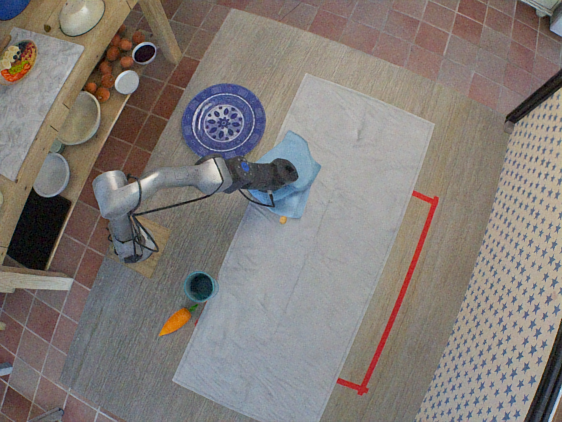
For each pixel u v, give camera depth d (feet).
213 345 3.626
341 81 4.114
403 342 3.625
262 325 3.661
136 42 6.393
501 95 7.047
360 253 3.782
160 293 3.717
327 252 3.785
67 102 4.611
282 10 7.372
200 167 2.694
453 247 3.789
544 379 1.858
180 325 3.556
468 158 3.958
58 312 6.314
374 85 4.106
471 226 3.827
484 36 7.303
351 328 3.652
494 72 7.142
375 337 3.637
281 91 4.093
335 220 3.841
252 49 4.190
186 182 2.590
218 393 3.539
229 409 3.512
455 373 3.156
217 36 4.226
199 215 3.856
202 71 4.143
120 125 6.939
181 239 3.813
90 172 6.778
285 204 3.823
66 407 5.984
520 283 2.756
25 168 4.092
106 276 3.745
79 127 6.245
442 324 3.651
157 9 5.592
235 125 3.998
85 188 6.723
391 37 7.259
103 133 6.245
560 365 1.814
